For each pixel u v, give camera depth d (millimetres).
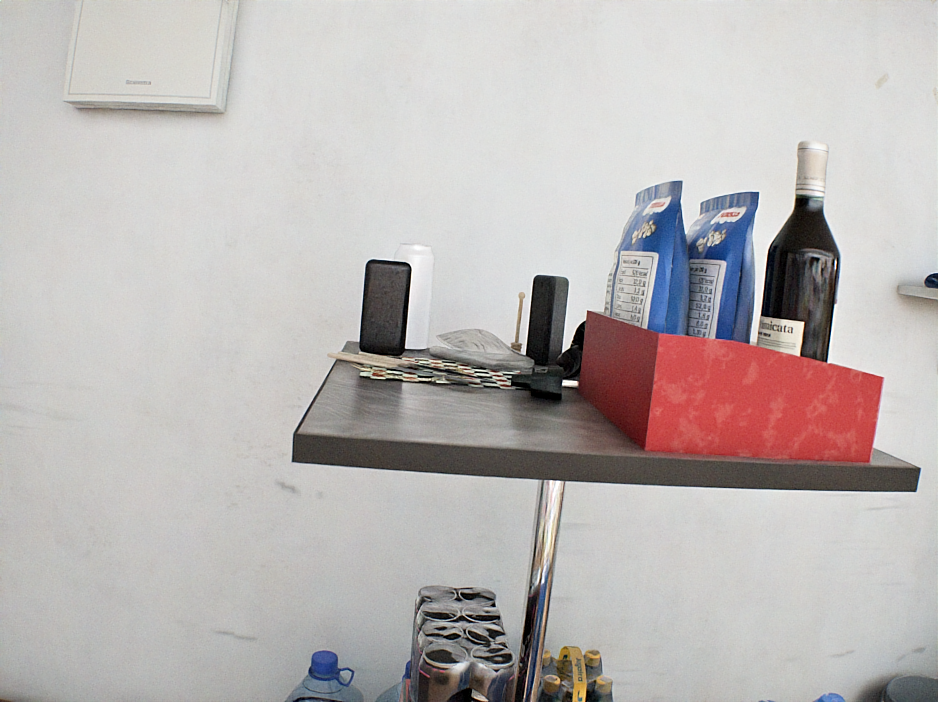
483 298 1489
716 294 775
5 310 1399
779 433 671
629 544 1584
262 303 1450
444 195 1457
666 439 664
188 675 1531
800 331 675
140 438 1459
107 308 1421
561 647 1601
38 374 1422
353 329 1473
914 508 1651
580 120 1463
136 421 1454
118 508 1472
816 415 671
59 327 1415
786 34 1478
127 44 1288
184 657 1525
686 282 775
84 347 1425
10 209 1375
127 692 1524
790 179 1518
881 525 1646
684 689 1647
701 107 1481
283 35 1388
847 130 1517
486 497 1541
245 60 1387
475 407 796
